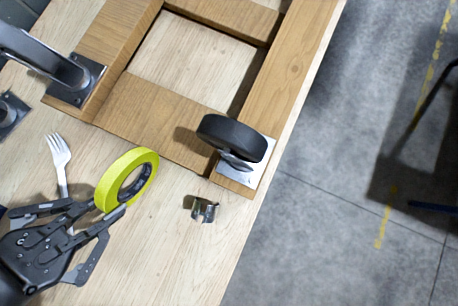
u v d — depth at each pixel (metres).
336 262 1.161
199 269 0.330
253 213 0.346
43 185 0.353
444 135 1.293
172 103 0.354
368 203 1.219
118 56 0.338
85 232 0.224
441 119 1.312
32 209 0.214
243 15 0.385
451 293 1.133
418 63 1.382
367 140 1.287
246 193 0.296
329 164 1.260
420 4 1.464
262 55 0.398
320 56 0.398
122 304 0.321
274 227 1.194
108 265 0.331
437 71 1.371
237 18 0.384
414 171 1.253
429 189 1.234
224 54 0.398
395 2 1.467
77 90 0.313
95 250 0.220
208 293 0.324
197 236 0.339
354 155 1.270
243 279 1.144
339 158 1.266
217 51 0.399
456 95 1.341
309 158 1.266
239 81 0.388
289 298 1.128
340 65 1.378
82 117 0.322
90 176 0.356
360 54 1.393
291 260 1.162
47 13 0.414
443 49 1.401
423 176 1.247
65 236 0.214
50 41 0.403
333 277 1.147
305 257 1.165
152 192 0.351
